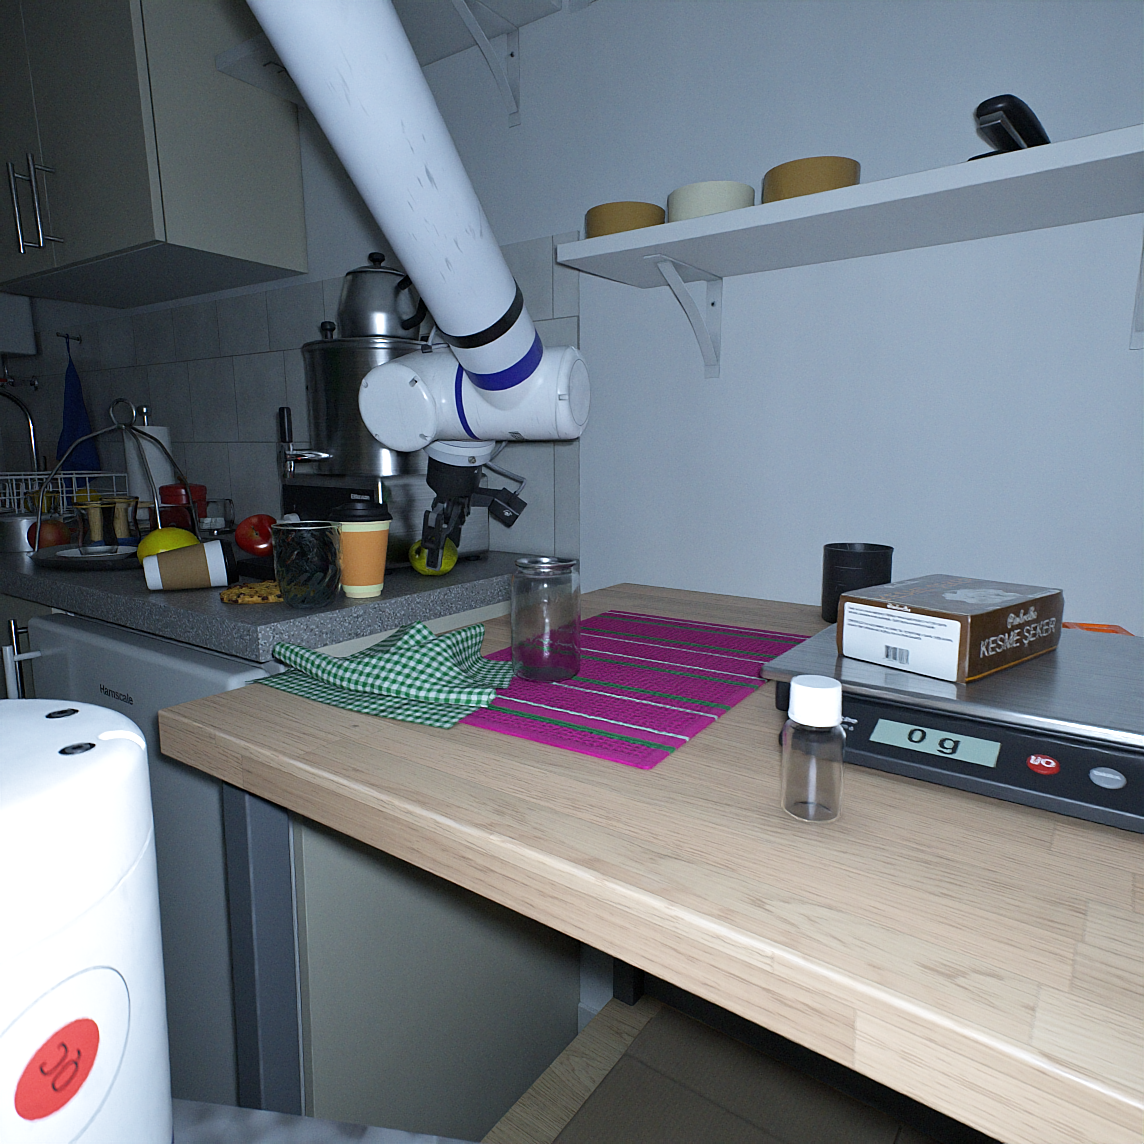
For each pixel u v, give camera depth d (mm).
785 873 409
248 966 707
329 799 534
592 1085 1139
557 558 753
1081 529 896
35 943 234
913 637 605
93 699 1079
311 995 940
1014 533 935
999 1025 306
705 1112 1064
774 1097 1088
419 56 1342
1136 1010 316
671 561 1213
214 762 620
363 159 576
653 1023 1219
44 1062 239
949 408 958
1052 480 906
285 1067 737
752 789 506
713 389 1136
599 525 1285
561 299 1265
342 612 923
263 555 1329
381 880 1013
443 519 1085
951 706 548
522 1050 1305
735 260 1001
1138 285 837
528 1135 1061
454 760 553
